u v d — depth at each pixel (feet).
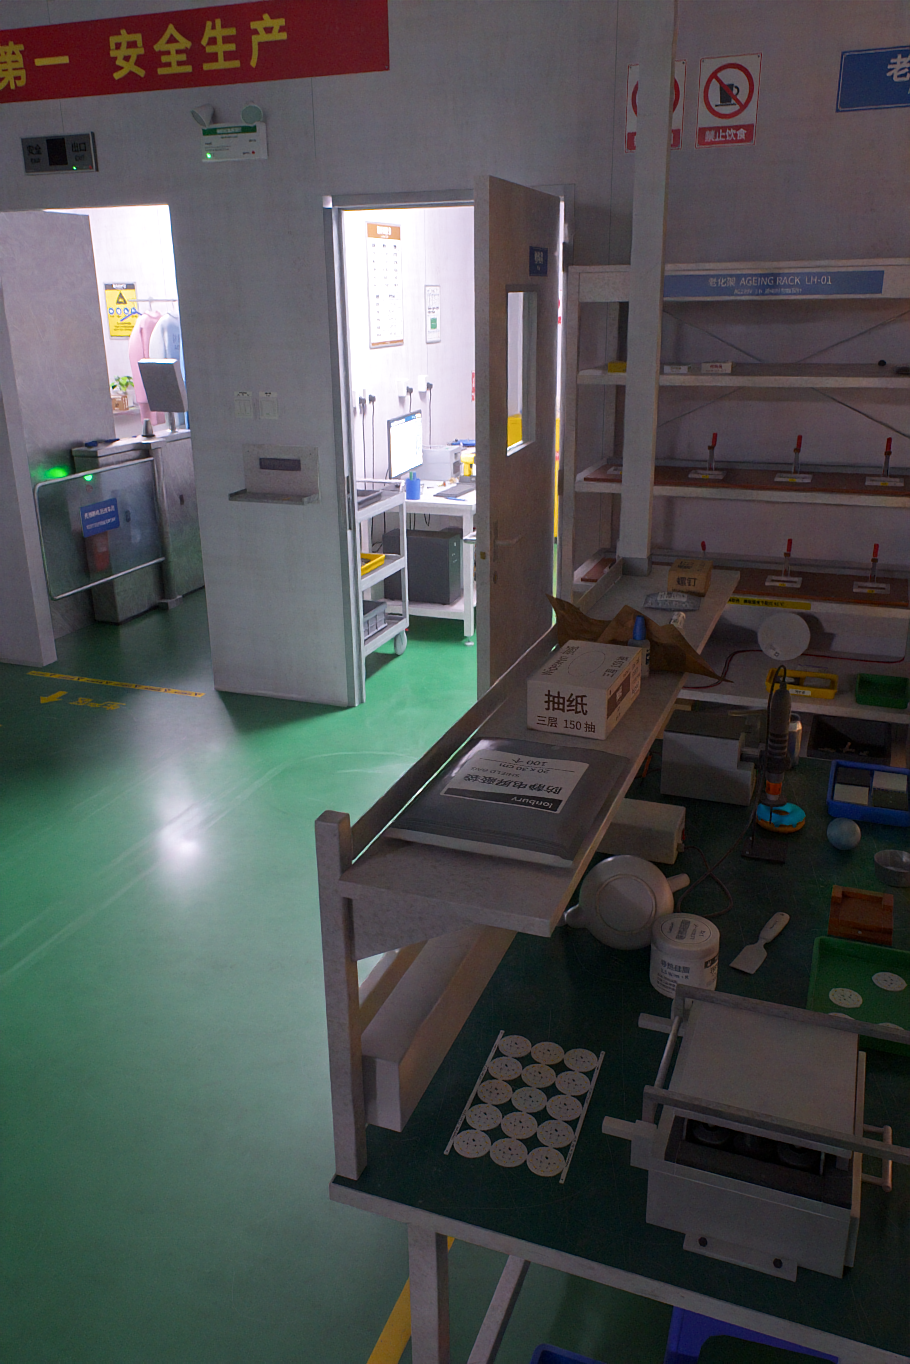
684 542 13.546
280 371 14.775
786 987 5.474
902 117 11.326
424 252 20.548
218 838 12.268
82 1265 6.929
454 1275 6.811
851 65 11.329
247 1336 6.443
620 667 5.159
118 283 29.672
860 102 11.403
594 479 11.730
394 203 13.477
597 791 4.303
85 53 14.302
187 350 15.182
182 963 9.998
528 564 12.886
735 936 5.906
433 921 3.831
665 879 5.651
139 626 20.117
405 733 15.085
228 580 16.174
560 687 4.958
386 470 20.016
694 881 6.454
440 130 13.015
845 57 11.325
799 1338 3.725
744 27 11.572
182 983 9.709
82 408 19.438
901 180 11.505
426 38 12.743
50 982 9.758
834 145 11.619
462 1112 4.677
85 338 19.320
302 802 13.098
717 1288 3.850
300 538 15.501
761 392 12.664
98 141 14.651
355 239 17.903
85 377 19.426
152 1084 8.483
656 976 5.433
